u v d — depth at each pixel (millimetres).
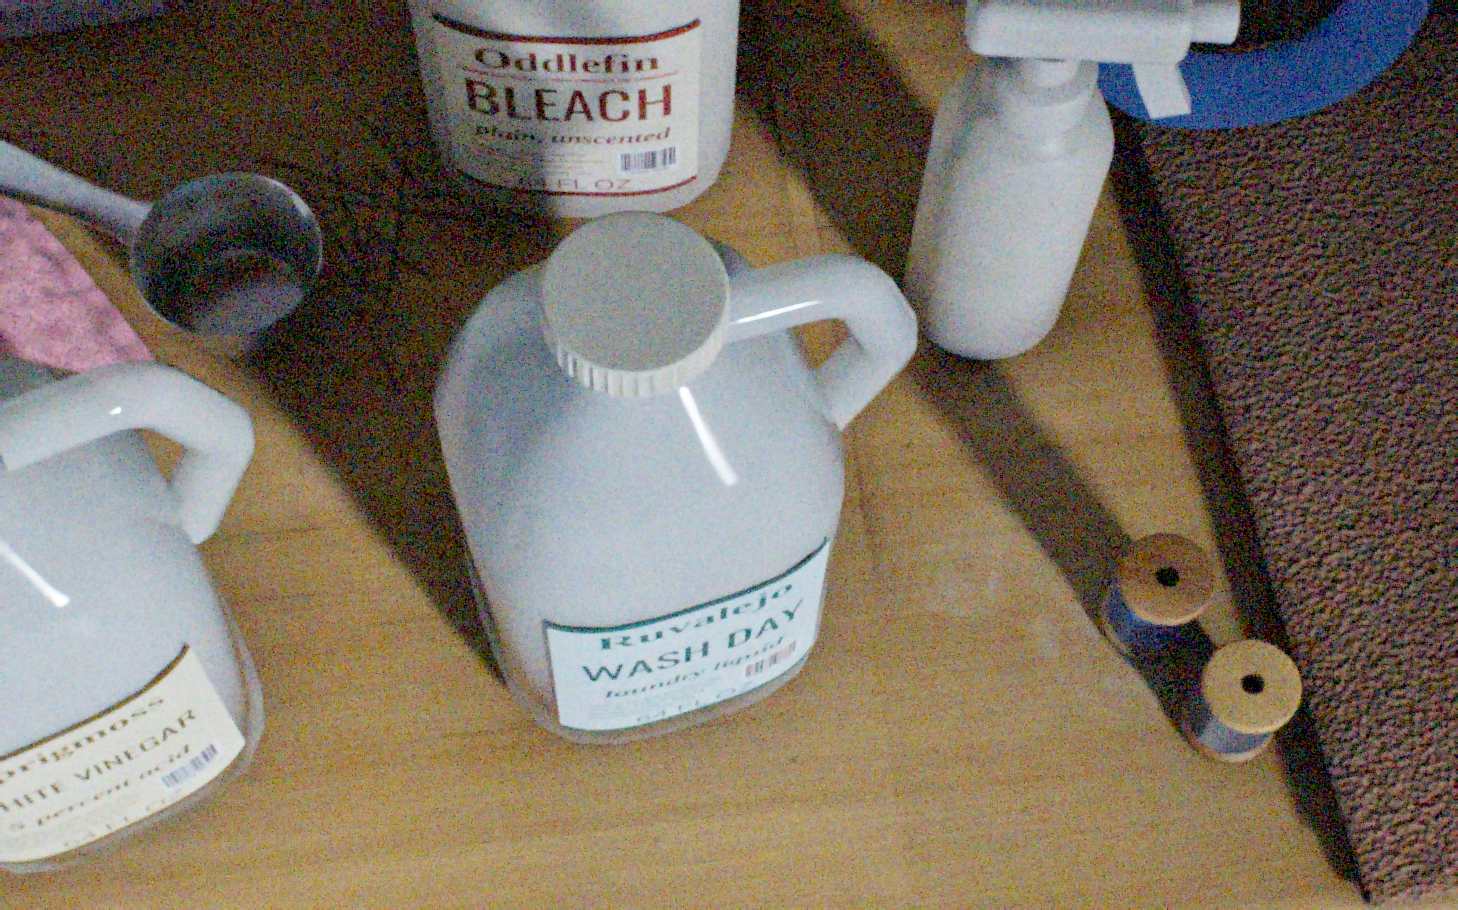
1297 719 822
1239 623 835
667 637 712
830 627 831
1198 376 874
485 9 764
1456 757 801
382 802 801
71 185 850
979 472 856
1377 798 796
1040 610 835
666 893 791
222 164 900
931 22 934
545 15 764
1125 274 891
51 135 903
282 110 910
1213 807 808
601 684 740
